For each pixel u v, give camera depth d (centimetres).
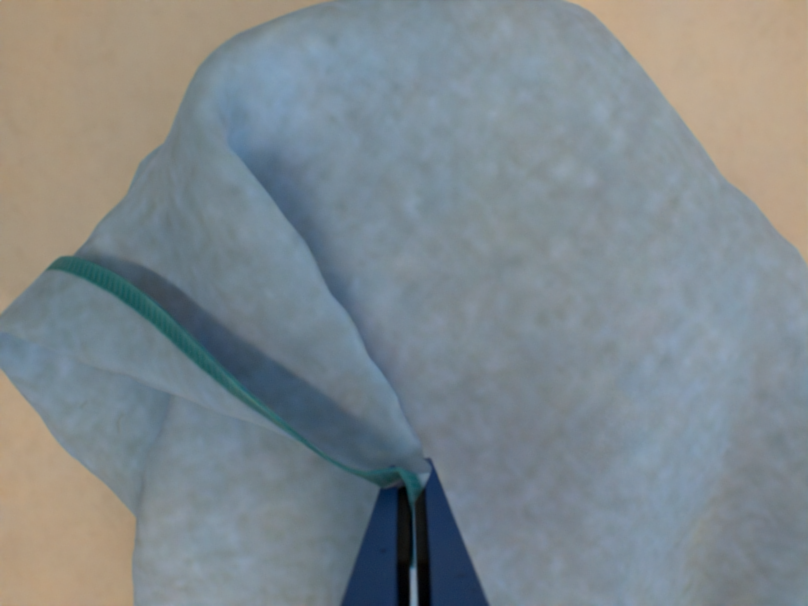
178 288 13.9
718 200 13.9
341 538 14.2
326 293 12.7
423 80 13.3
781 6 16.2
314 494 14.2
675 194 13.5
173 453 13.9
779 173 16.5
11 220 17.0
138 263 14.4
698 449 14.4
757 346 14.2
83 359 13.6
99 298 13.5
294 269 12.5
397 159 13.6
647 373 13.4
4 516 17.6
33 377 15.3
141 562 14.5
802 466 14.6
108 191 16.9
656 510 14.2
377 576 9.5
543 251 13.2
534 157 13.3
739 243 13.9
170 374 12.9
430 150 13.5
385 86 13.4
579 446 13.5
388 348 13.9
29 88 16.8
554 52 13.5
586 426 13.4
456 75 13.3
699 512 15.1
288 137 14.0
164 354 12.9
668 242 13.3
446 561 9.8
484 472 13.9
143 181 14.6
